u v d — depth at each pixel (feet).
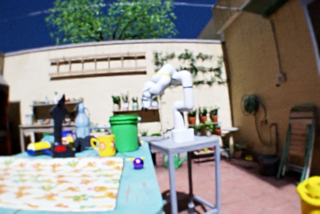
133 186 1.501
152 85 3.636
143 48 11.538
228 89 12.188
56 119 2.522
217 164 3.869
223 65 12.269
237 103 11.400
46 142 2.968
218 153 3.904
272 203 4.598
